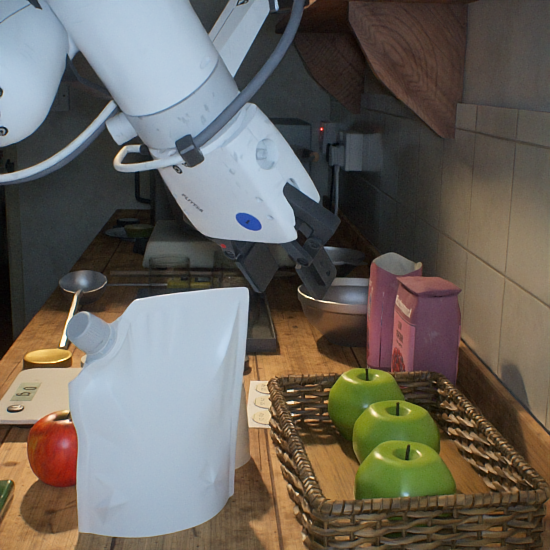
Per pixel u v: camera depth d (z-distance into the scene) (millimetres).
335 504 664
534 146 885
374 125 1787
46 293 2594
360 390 879
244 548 711
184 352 738
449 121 1176
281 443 843
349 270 1496
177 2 524
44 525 741
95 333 672
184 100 545
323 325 1229
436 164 1281
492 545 711
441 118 1175
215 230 656
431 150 1311
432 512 678
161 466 724
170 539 723
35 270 2576
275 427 893
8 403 966
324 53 1928
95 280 1474
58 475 789
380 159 1721
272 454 890
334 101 2399
